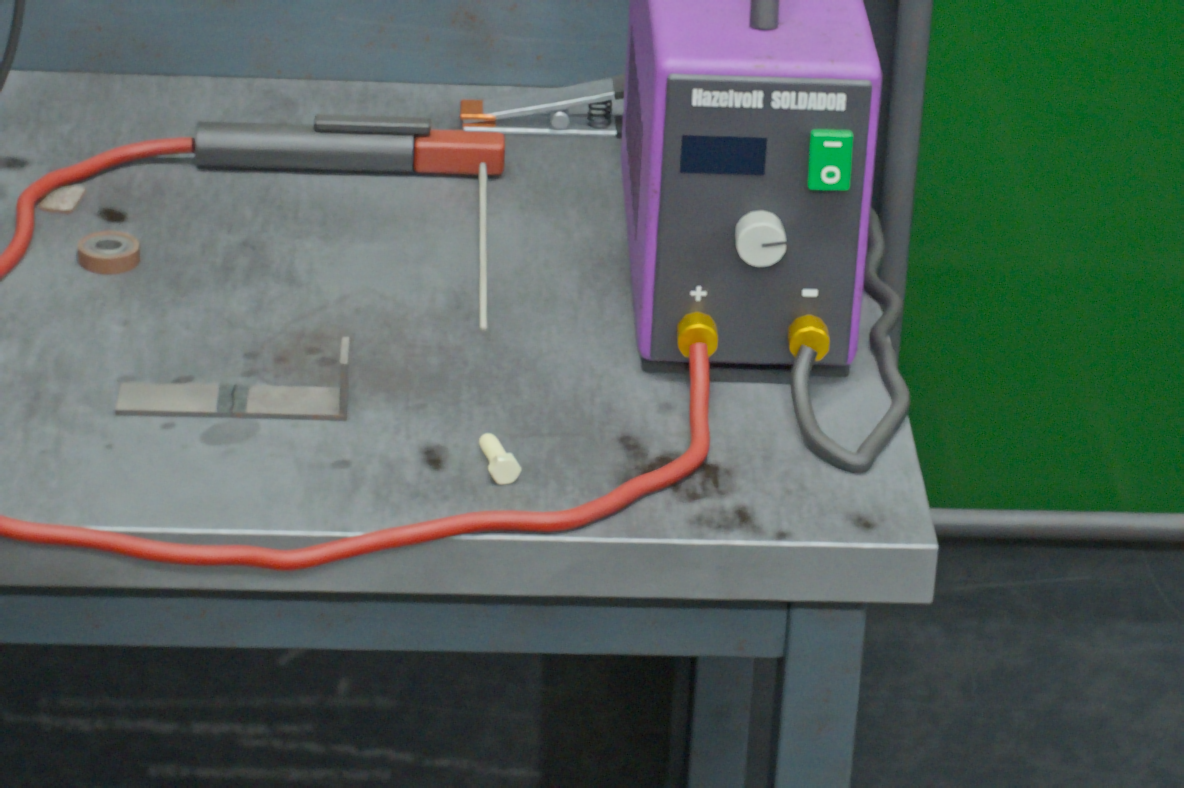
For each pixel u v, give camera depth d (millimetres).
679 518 1773
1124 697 2507
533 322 1959
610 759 2502
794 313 1887
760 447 1845
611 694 2478
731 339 1892
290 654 2447
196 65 2235
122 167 2109
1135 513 2405
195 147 2099
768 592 1770
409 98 2228
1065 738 2519
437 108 2217
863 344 1959
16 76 2221
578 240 2057
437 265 2016
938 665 2485
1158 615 2479
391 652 2452
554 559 1753
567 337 1945
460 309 1967
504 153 2119
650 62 1869
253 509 1755
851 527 1776
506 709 2478
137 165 2113
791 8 1902
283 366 1893
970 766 2524
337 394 1861
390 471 1798
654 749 2501
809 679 1817
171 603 1779
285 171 2118
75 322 1924
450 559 1750
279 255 2015
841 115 1839
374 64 2243
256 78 2242
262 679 2455
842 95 1833
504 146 2119
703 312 1884
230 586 1748
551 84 2257
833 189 1846
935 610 2465
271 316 1945
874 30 2271
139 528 1732
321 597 1783
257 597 1781
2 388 1852
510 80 2254
